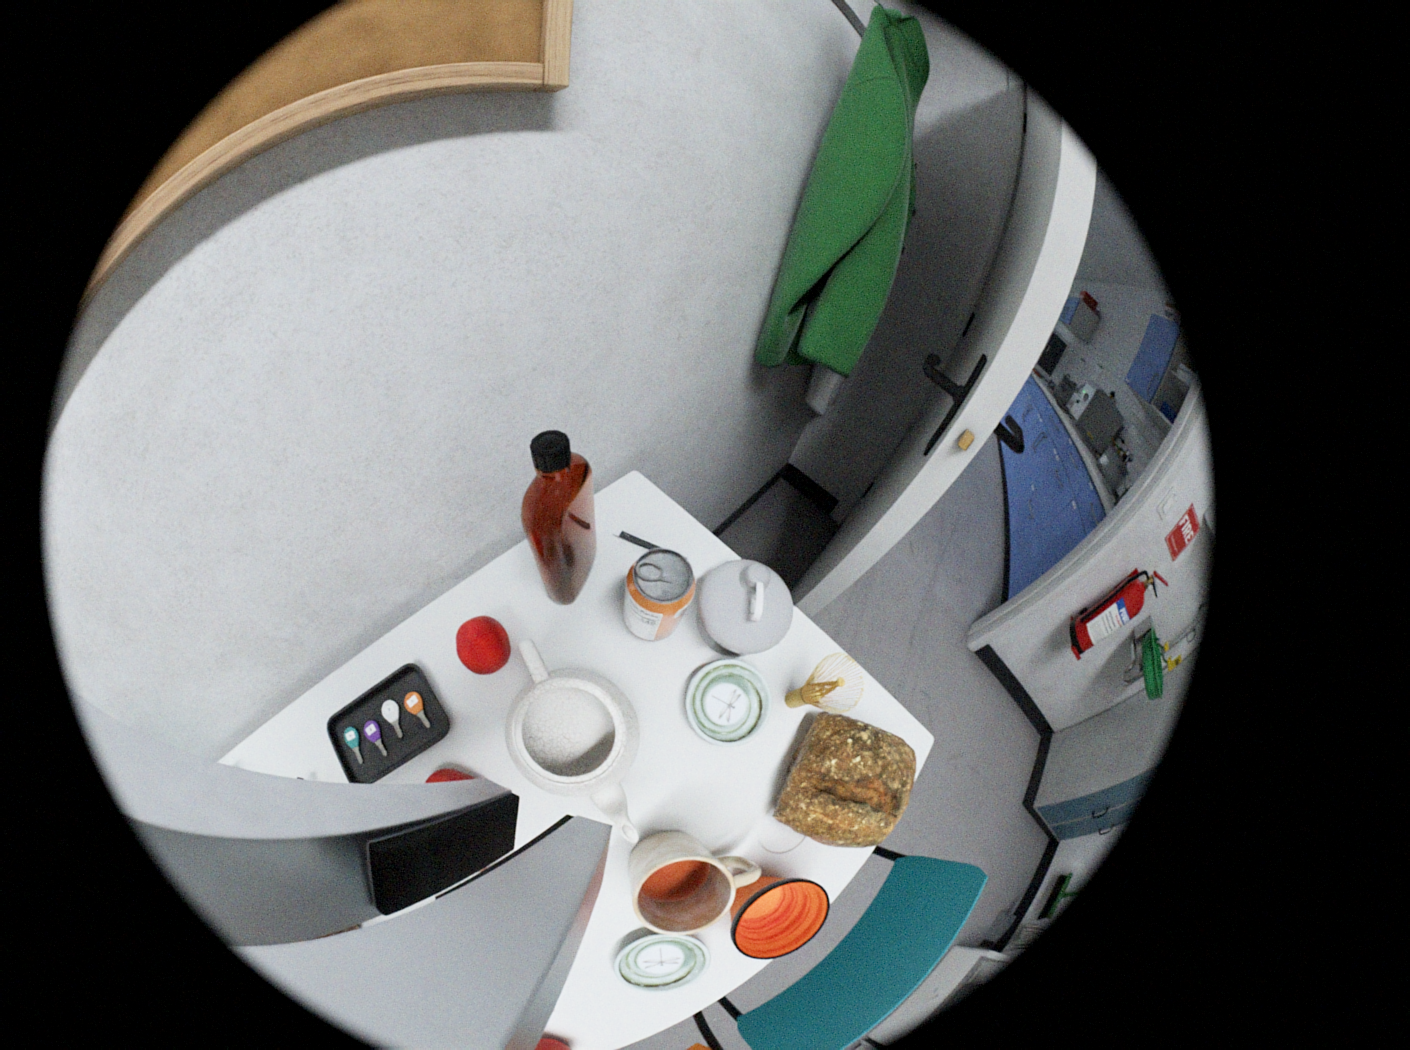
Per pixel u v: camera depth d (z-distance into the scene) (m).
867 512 0.623
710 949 0.149
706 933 0.165
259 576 0.198
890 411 0.989
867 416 1.078
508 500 0.413
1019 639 0.766
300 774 0.214
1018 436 0.220
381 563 0.318
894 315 0.787
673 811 0.263
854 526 0.695
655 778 0.285
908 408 0.913
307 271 0.117
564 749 0.294
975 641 0.979
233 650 0.189
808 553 1.328
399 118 0.079
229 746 0.194
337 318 0.156
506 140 0.138
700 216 0.300
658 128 0.186
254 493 0.167
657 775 0.287
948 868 0.147
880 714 0.312
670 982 0.114
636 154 0.202
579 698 0.328
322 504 0.228
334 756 0.245
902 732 0.292
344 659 0.342
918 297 0.682
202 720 0.148
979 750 0.714
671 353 0.445
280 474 0.181
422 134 0.100
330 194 0.091
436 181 0.135
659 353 0.429
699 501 0.929
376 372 0.206
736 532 1.379
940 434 0.290
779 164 0.289
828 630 1.122
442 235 0.170
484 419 0.314
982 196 0.287
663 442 0.590
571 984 0.113
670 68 0.128
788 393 0.904
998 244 0.347
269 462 0.169
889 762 0.212
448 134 0.111
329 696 0.290
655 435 0.557
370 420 0.225
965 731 0.788
